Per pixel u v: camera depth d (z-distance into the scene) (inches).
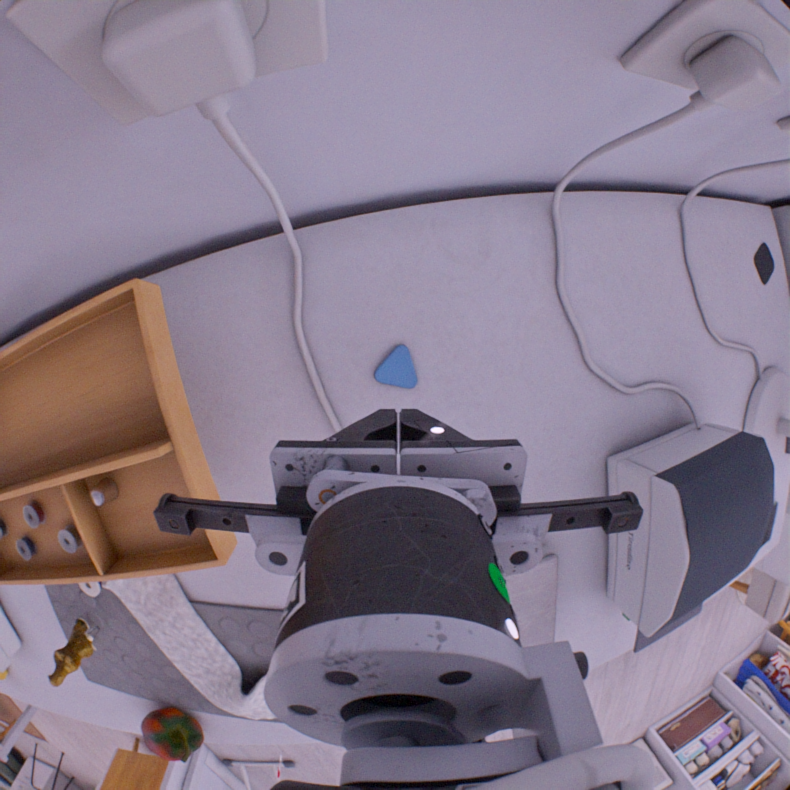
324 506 4.15
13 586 11.41
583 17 3.47
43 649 11.96
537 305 12.07
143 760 39.08
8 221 4.71
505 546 4.19
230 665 12.32
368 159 8.60
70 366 8.28
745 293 12.98
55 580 7.92
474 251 11.67
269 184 7.34
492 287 11.86
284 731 13.54
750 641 60.24
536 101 6.46
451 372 12.08
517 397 12.38
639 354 12.67
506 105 6.64
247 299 11.22
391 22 3.76
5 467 8.31
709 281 12.67
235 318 11.25
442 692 2.29
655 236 12.18
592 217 11.87
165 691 12.58
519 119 7.32
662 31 3.11
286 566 4.35
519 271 11.88
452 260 11.65
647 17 3.05
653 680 54.86
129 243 8.97
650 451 11.98
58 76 2.39
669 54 3.61
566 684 2.14
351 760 1.98
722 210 12.36
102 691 12.54
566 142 8.70
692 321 12.78
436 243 11.53
